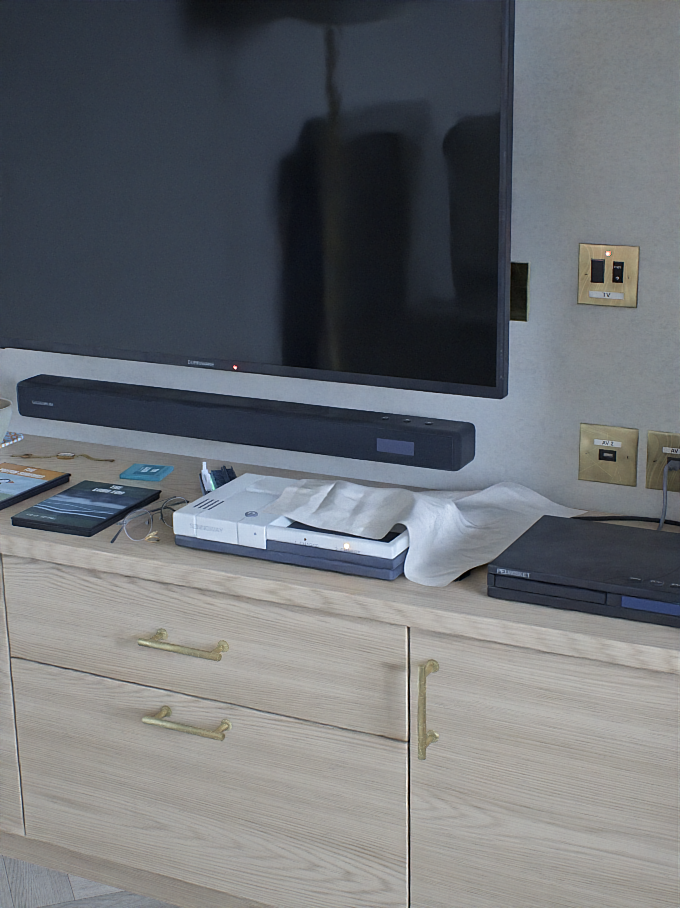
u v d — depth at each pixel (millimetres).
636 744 1769
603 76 2020
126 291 2279
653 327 2081
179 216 2201
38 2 2212
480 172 1973
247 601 1971
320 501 2043
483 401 2228
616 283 2082
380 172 2038
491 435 2236
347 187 2066
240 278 2182
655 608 1752
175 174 2185
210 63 2111
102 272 2290
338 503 2037
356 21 1995
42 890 2302
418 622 1837
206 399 2353
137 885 2283
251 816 2066
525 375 2186
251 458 2442
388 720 1920
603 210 2069
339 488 2062
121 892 2293
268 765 2028
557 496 2214
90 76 2206
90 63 2200
